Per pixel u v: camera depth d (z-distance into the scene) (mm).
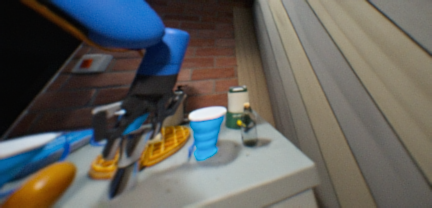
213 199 137
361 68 207
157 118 218
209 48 653
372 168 189
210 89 531
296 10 387
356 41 215
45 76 3039
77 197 151
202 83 538
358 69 211
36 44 2414
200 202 134
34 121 363
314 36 311
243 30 793
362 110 204
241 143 247
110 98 434
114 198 143
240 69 621
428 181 141
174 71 222
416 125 148
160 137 265
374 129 188
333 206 249
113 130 169
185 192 147
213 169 181
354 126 215
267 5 622
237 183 154
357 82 212
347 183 224
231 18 840
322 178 276
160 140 259
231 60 642
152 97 207
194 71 561
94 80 454
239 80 586
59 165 146
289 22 423
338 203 240
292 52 402
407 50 157
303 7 355
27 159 158
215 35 715
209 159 205
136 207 133
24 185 127
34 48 2626
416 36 149
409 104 154
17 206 116
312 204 160
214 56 634
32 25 1720
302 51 354
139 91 183
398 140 163
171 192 148
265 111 530
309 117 320
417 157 147
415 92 150
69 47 2722
